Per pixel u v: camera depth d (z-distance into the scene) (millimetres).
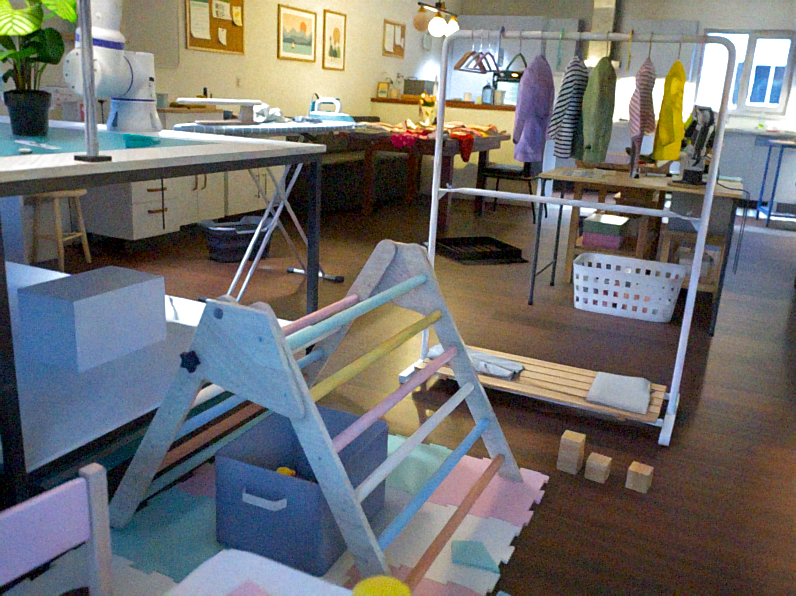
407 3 8490
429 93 8215
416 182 7220
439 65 9660
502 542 1780
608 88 2323
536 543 1800
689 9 8819
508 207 7443
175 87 5294
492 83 9468
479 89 9562
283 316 3473
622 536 1849
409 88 8139
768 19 8482
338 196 6412
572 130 2346
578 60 2334
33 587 1523
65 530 1021
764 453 2348
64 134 2321
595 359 3133
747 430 2513
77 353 2087
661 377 2967
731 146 8413
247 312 1391
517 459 2218
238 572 903
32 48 2032
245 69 5990
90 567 1085
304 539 1594
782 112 8676
